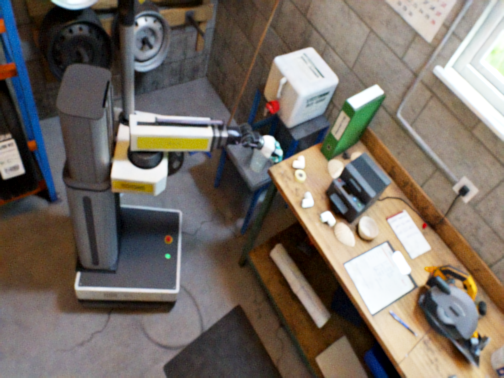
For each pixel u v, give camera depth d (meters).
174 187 2.748
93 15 2.368
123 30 1.363
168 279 2.095
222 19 3.021
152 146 1.524
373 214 1.884
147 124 1.490
